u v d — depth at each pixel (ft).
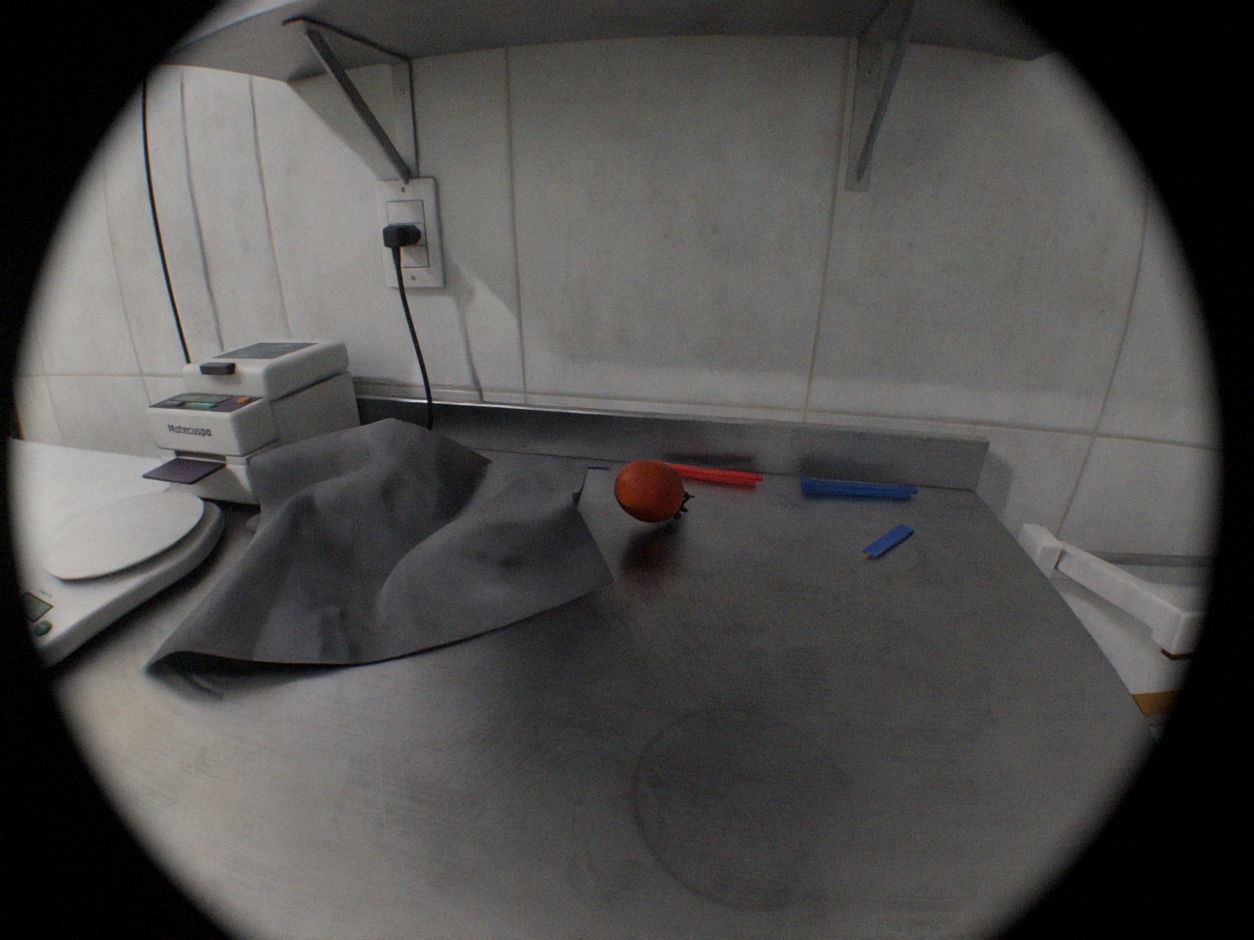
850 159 1.544
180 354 2.352
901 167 1.534
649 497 1.454
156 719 0.910
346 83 1.418
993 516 1.655
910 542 1.523
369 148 1.807
